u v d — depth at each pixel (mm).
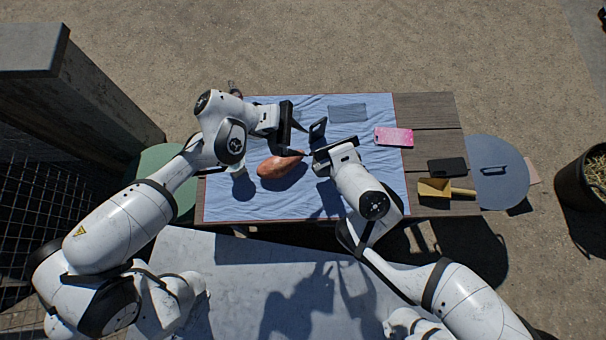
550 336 493
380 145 1165
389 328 1102
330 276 1168
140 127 1724
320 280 1163
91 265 473
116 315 503
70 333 543
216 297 1140
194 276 1124
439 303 511
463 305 483
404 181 1118
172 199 574
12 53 1087
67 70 1180
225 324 1110
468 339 471
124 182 1423
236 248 1200
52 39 1109
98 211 501
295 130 1183
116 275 507
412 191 1107
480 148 1479
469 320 471
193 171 721
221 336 1097
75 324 492
